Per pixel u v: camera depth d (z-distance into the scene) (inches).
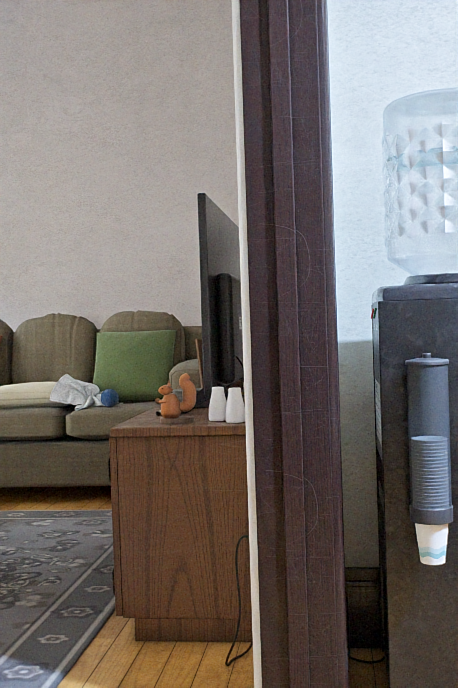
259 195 68.55
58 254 196.30
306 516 68.71
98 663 84.64
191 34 191.78
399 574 70.92
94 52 194.31
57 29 195.14
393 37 85.22
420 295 70.23
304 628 68.49
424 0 84.81
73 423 158.69
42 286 196.88
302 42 67.90
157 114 193.04
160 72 192.75
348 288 86.26
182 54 192.11
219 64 191.24
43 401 163.76
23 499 169.27
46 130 195.95
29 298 197.29
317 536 68.65
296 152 68.14
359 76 85.67
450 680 70.66
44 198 196.36
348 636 85.89
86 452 159.74
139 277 194.33
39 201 196.51
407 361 68.01
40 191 196.43
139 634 90.26
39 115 196.05
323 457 68.45
